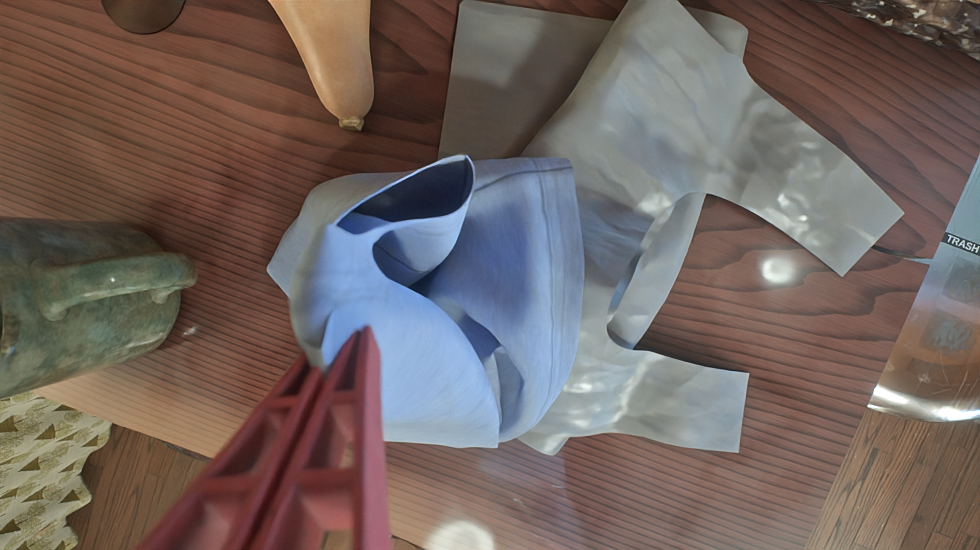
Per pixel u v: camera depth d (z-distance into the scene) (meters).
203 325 0.315
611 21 0.295
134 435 1.302
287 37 0.303
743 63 0.295
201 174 0.310
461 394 0.187
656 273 0.285
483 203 0.260
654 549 0.313
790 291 0.301
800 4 0.292
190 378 0.318
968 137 0.292
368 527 0.059
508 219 0.253
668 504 0.311
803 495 0.308
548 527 0.315
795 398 0.305
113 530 1.319
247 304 0.314
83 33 0.308
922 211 0.296
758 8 0.292
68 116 0.311
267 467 0.068
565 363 0.261
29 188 0.314
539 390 0.250
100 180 0.312
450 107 0.299
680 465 0.310
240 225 0.311
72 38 0.308
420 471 0.316
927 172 0.294
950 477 1.232
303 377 0.088
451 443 0.262
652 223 0.278
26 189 0.314
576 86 0.277
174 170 0.310
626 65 0.265
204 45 0.305
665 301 0.304
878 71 0.292
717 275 0.302
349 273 0.097
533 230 0.245
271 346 0.315
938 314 0.567
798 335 0.302
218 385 0.317
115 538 1.320
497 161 0.261
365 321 0.096
